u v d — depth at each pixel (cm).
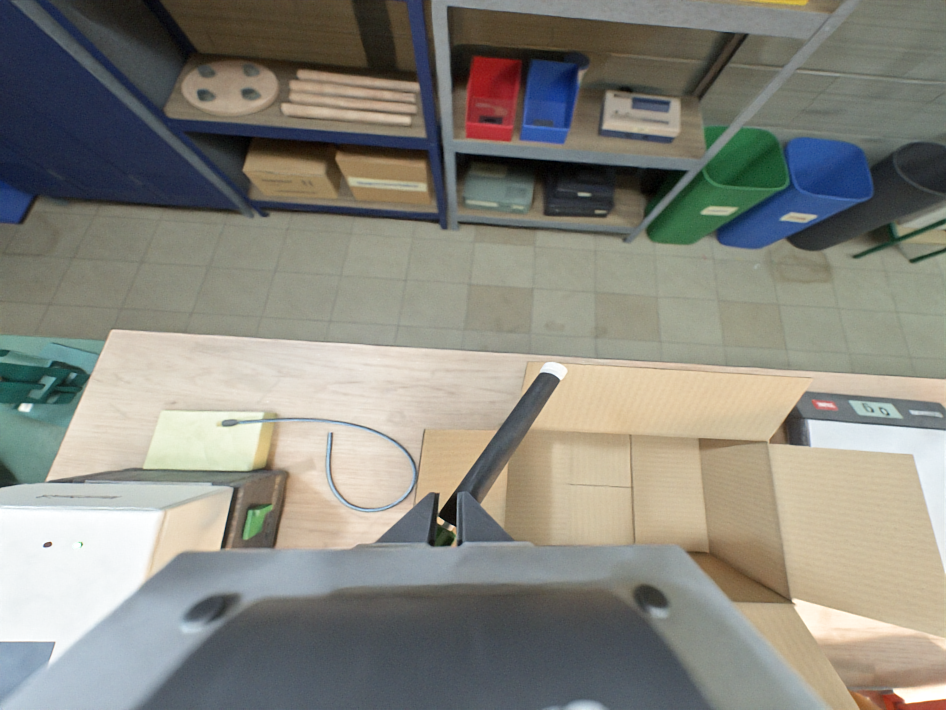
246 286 136.0
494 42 97.9
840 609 25.2
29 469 42.7
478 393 40.3
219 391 38.9
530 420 15.4
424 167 116.3
